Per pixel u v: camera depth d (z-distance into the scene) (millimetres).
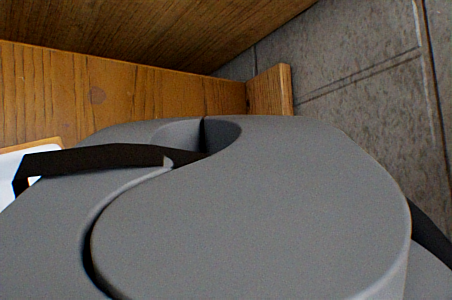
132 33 474
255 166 73
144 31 471
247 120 109
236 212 57
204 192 63
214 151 125
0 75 359
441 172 304
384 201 58
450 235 295
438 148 307
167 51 527
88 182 69
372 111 360
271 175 69
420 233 75
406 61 335
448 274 62
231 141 111
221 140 118
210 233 52
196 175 70
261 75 476
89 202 62
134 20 445
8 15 423
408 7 336
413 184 322
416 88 325
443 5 310
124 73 422
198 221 55
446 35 307
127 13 430
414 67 328
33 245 50
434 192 307
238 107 494
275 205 58
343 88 391
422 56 323
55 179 71
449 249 72
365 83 369
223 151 82
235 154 80
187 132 121
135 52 526
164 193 64
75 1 403
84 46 502
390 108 345
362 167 71
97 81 405
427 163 313
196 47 519
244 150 82
